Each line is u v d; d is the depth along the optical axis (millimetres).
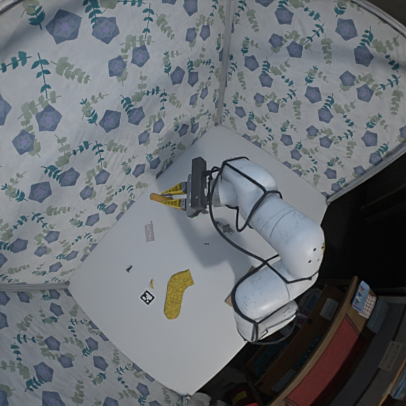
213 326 573
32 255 376
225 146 868
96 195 523
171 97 516
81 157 384
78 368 293
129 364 477
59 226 439
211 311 596
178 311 591
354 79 293
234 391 945
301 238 203
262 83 555
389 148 336
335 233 1538
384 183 1305
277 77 491
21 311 291
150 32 278
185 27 327
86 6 133
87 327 506
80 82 252
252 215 299
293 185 786
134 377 421
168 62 394
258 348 1173
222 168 357
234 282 636
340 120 436
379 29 119
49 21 109
